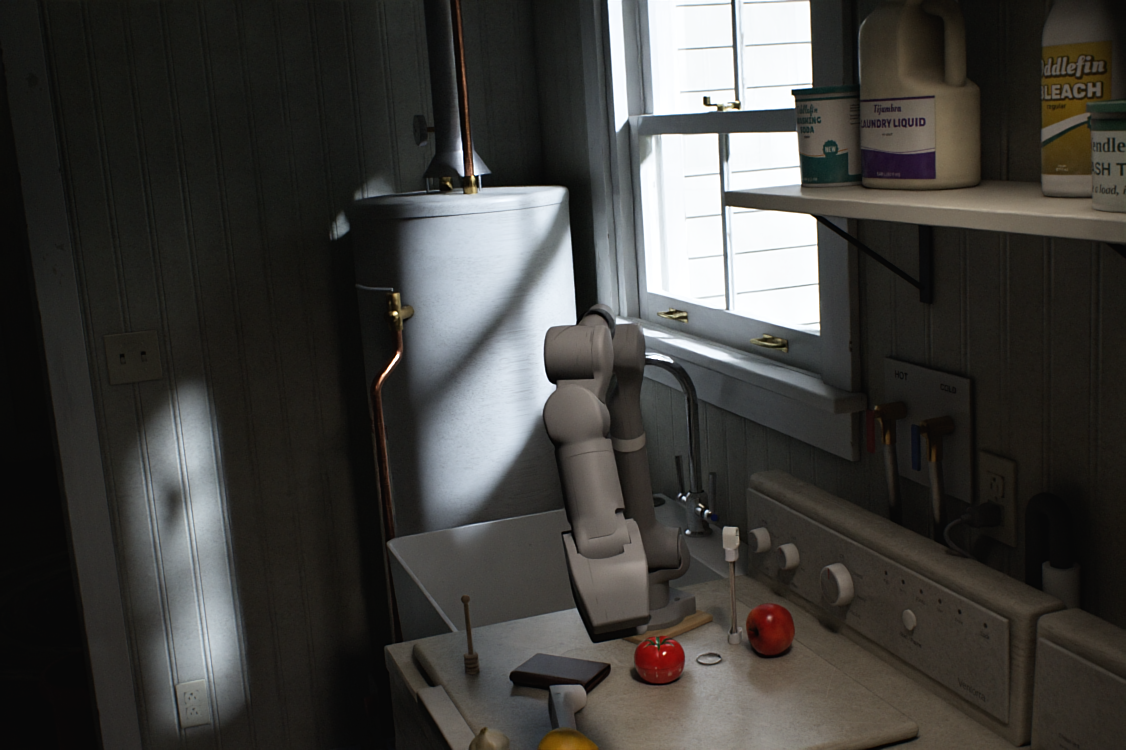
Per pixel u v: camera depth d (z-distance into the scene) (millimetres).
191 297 3032
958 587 1639
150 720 3157
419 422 2767
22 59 2818
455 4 2709
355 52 3069
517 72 3207
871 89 1604
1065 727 1462
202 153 2990
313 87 3049
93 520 3021
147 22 2907
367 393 2916
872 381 1974
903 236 1850
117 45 2894
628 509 1853
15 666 4391
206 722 3199
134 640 3114
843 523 1888
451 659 1860
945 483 1818
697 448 2475
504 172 3236
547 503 2833
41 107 2846
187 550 3122
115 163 2931
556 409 1460
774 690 1693
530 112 3234
